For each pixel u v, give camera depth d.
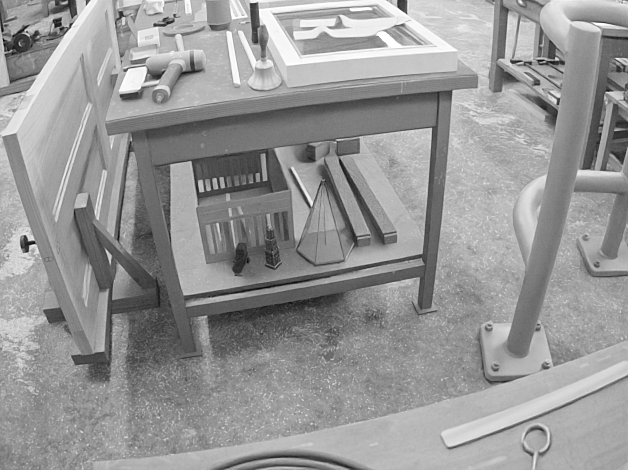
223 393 1.670
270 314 1.954
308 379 1.713
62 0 7.008
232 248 1.831
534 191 1.805
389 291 2.032
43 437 1.488
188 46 1.700
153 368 1.750
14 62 4.139
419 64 1.414
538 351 1.709
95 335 1.705
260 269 1.811
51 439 1.486
